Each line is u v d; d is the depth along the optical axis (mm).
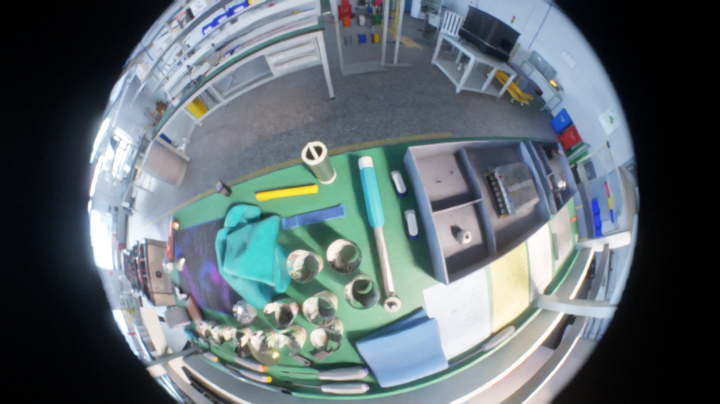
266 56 749
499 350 161
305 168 317
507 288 233
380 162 317
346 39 1110
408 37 2021
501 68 928
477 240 266
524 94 1190
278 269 250
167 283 473
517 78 1139
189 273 242
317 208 294
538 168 282
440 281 231
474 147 302
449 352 202
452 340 212
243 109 1486
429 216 245
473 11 531
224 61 641
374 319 237
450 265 256
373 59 1674
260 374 164
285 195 293
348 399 166
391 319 236
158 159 738
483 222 271
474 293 239
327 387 167
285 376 183
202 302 222
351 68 1555
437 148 286
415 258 266
